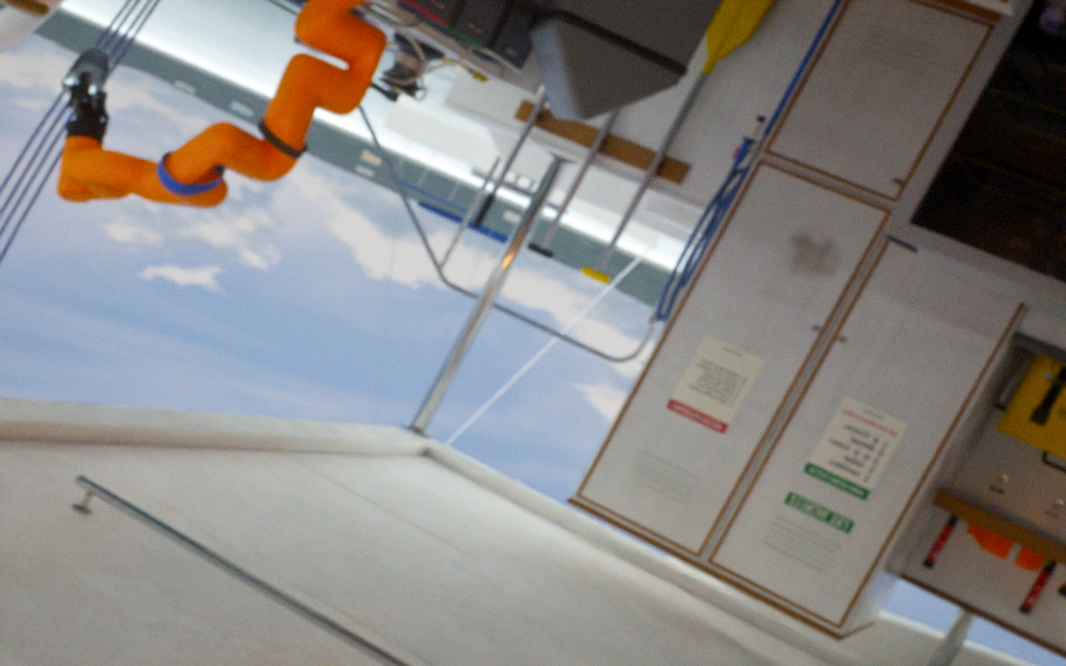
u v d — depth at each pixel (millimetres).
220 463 4051
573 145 5340
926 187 3344
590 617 4104
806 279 4433
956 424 4235
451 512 4660
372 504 4324
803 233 4451
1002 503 4674
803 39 5083
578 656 3676
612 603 4375
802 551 4350
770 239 4485
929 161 3350
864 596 4296
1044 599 4601
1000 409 4454
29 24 3861
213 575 3118
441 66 4320
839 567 4310
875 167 4397
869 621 4665
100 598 2727
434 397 5480
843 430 4347
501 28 4187
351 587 3444
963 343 4254
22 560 2749
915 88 4380
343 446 4851
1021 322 4204
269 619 2998
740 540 4420
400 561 3844
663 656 4023
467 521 4631
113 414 3896
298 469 4363
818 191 4449
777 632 4895
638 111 5267
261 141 2900
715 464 4471
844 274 4395
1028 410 4373
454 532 4413
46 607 2582
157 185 2892
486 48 4196
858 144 4422
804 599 4335
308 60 2877
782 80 5094
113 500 3136
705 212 4631
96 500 3280
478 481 5325
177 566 3078
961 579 4693
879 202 4382
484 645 3438
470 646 3385
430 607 3554
